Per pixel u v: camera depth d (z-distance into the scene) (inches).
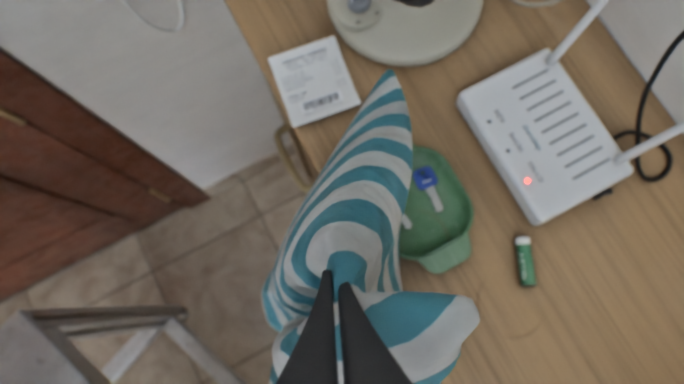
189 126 37.90
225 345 50.95
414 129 20.78
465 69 21.38
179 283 52.44
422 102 21.06
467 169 20.36
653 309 19.01
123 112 31.85
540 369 18.56
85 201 40.72
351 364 6.33
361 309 7.18
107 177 38.86
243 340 51.04
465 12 20.99
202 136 40.53
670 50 14.88
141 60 28.11
